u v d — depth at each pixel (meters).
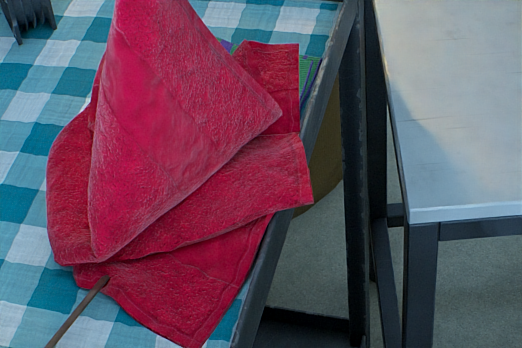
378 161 1.332
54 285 0.699
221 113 0.684
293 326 1.284
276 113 0.732
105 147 0.641
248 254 0.692
